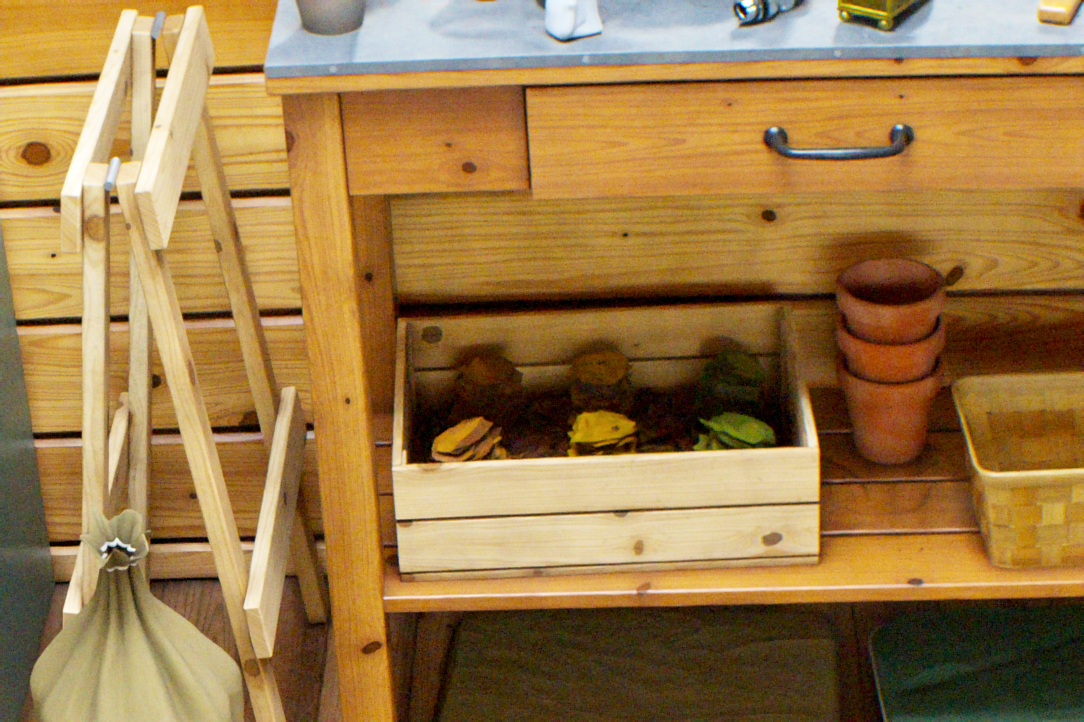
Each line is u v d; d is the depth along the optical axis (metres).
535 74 2.580
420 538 2.914
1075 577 2.811
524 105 2.625
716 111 2.580
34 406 3.357
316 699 3.222
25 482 3.310
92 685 2.725
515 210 3.143
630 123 2.599
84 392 2.820
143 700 2.692
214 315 3.280
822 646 3.145
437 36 2.624
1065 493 2.766
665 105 2.584
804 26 2.563
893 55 2.517
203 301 3.255
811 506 2.847
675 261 3.147
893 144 2.540
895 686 3.063
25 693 3.286
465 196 3.144
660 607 3.285
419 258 3.190
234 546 2.905
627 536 2.888
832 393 3.144
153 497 3.401
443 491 2.882
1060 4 2.510
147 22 2.996
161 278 2.745
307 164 2.681
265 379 3.176
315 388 2.806
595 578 2.911
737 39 2.553
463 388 3.048
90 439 2.847
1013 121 2.540
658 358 3.111
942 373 2.969
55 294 3.276
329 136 2.663
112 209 3.212
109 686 2.696
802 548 2.873
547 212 3.138
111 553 2.648
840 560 2.884
